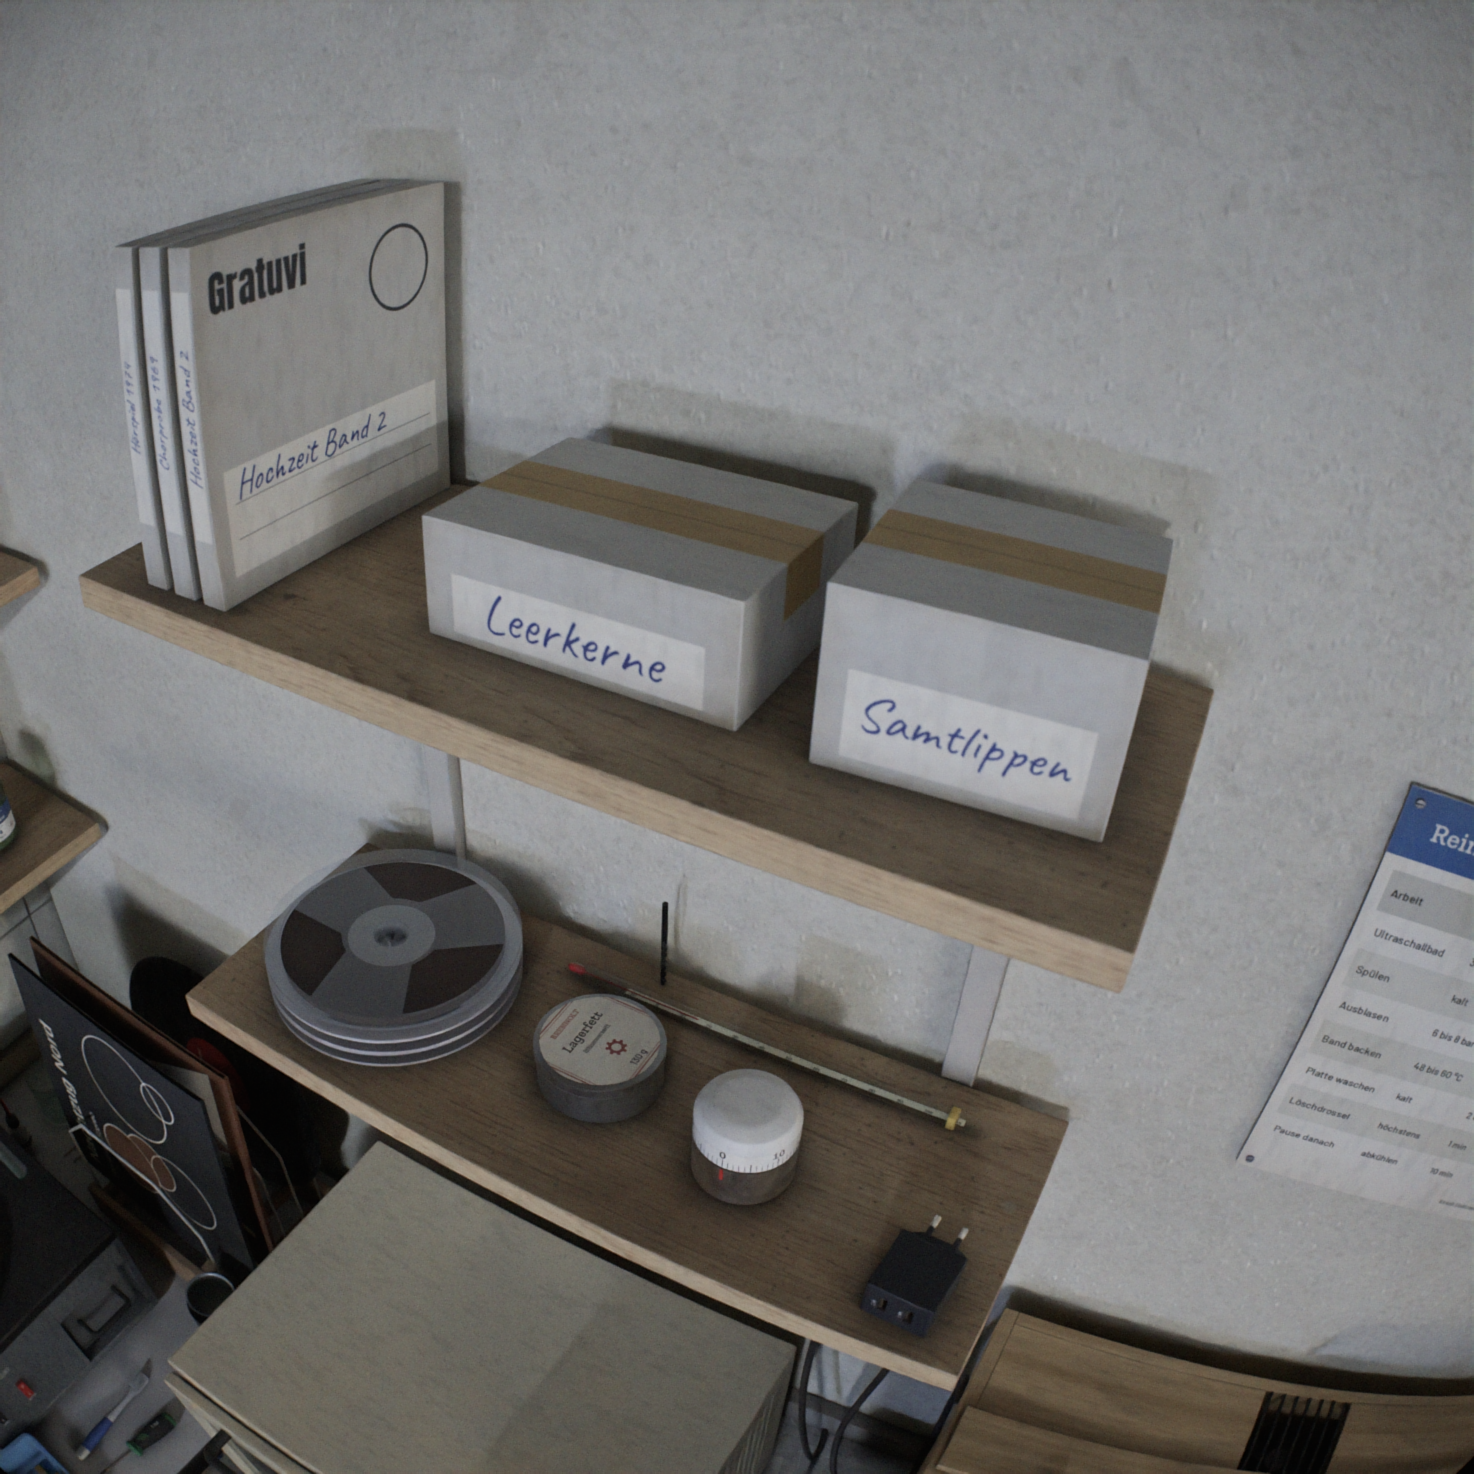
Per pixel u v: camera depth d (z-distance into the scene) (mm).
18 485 1000
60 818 1171
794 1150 663
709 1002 812
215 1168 996
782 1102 664
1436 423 462
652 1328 896
